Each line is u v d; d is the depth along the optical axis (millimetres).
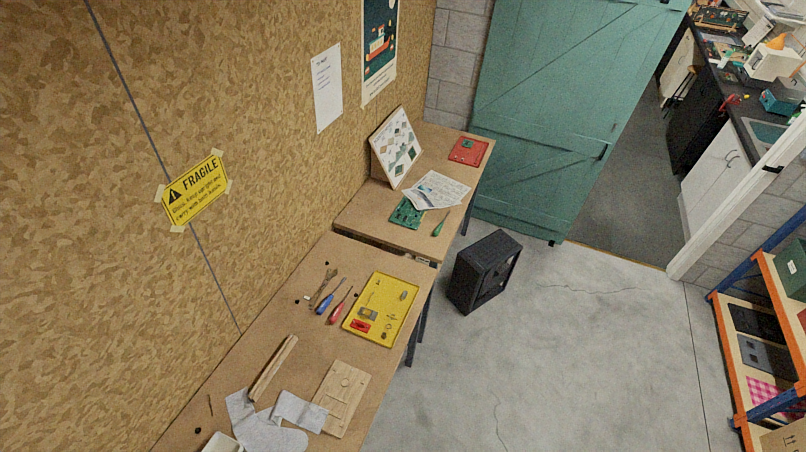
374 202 2065
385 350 1462
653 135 4600
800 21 3544
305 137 1459
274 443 1212
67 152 710
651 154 4290
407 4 1970
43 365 793
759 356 2394
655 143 4468
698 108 3825
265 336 1472
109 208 820
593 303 2782
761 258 2423
